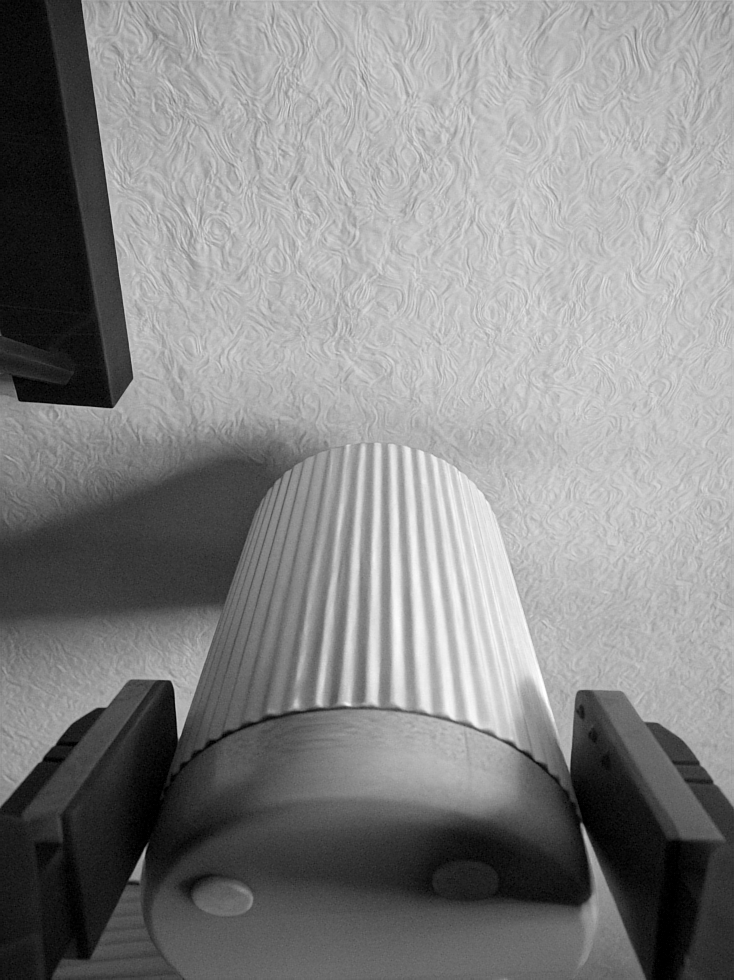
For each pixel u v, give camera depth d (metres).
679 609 0.234
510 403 0.187
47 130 0.129
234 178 0.153
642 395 0.184
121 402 0.190
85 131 0.137
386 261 0.164
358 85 0.141
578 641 0.246
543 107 0.143
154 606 0.242
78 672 0.266
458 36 0.136
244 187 0.154
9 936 0.062
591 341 0.175
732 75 0.138
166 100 0.144
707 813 0.084
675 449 0.194
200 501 0.211
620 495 0.205
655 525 0.211
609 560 0.221
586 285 0.166
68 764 0.089
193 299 0.171
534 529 0.214
